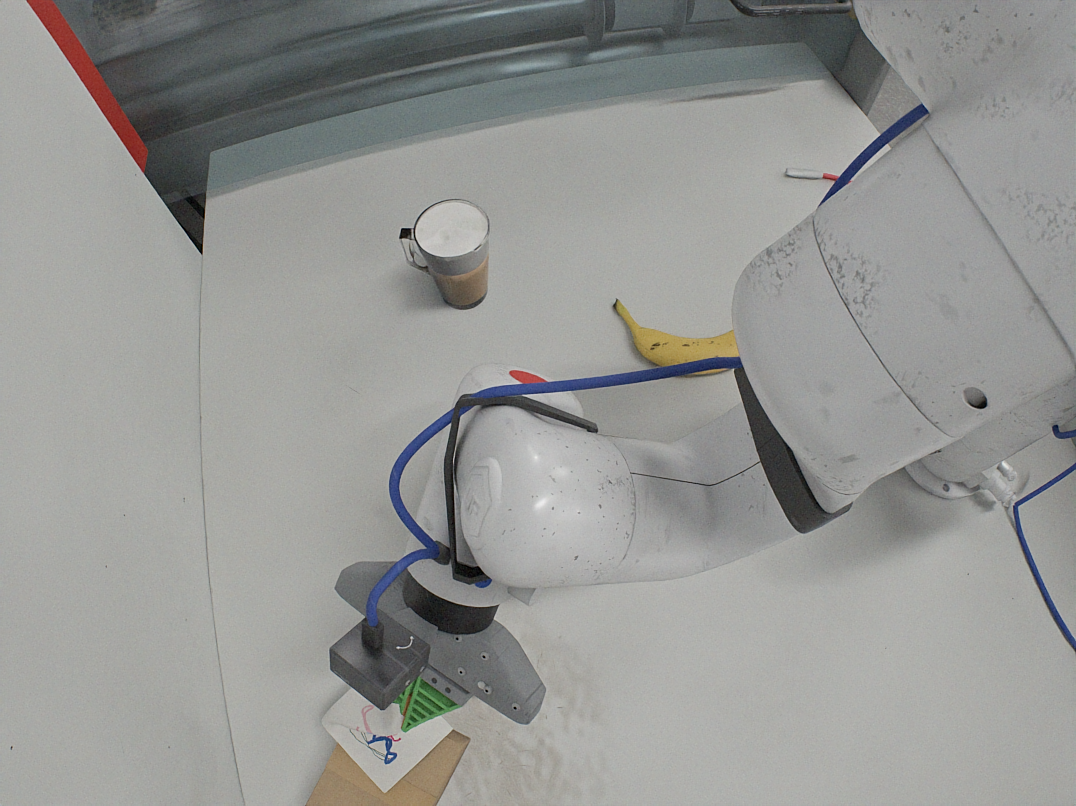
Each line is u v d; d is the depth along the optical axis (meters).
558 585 0.267
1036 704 0.462
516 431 0.271
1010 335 0.123
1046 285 0.113
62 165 0.418
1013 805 0.424
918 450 0.159
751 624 0.517
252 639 0.513
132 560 0.419
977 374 0.133
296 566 0.544
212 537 0.555
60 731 0.279
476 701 0.491
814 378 0.157
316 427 0.607
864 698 0.481
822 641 0.506
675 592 0.532
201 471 0.587
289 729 0.478
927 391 0.141
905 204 0.136
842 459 0.165
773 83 0.842
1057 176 0.105
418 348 0.646
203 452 0.595
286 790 0.453
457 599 0.343
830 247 0.154
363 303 0.672
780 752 0.465
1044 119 0.106
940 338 0.133
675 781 0.458
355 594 0.406
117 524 0.413
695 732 0.476
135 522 0.439
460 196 0.740
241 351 0.648
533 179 0.751
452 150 0.777
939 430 0.150
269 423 0.609
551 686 0.497
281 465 0.589
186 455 0.563
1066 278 0.110
